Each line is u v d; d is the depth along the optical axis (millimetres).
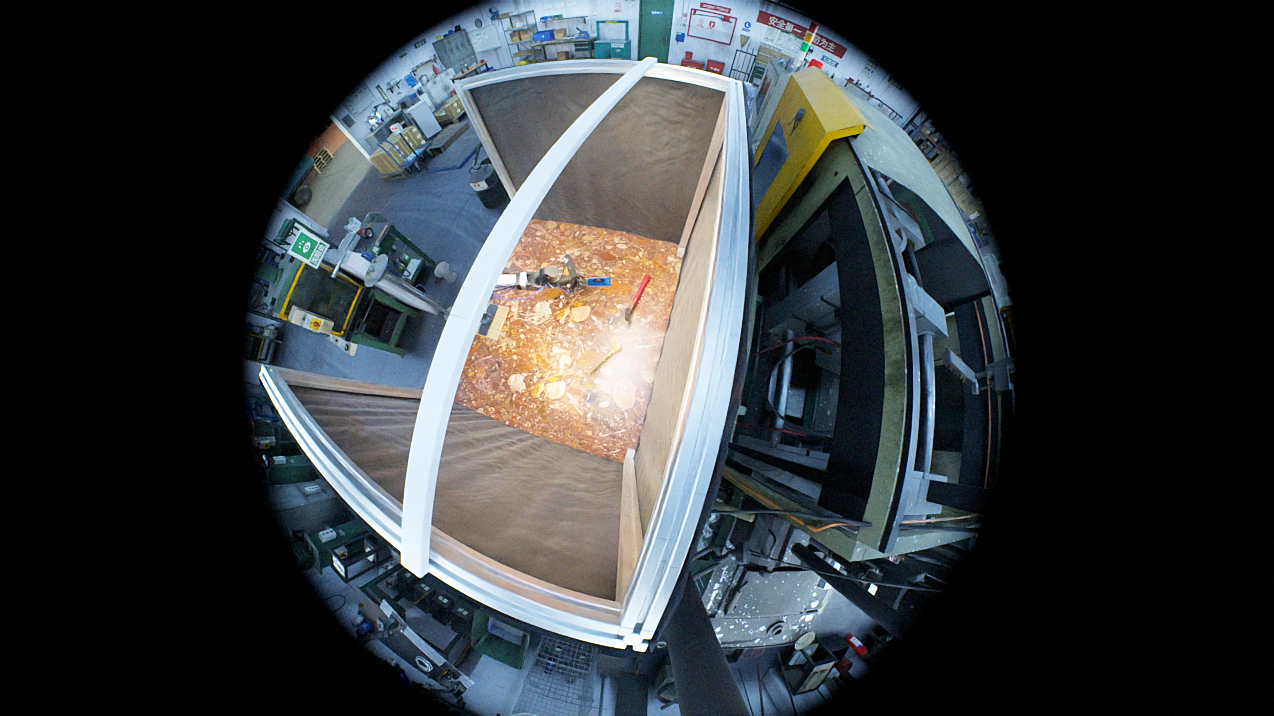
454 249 2327
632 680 1307
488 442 766
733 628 693
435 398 193
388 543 173
